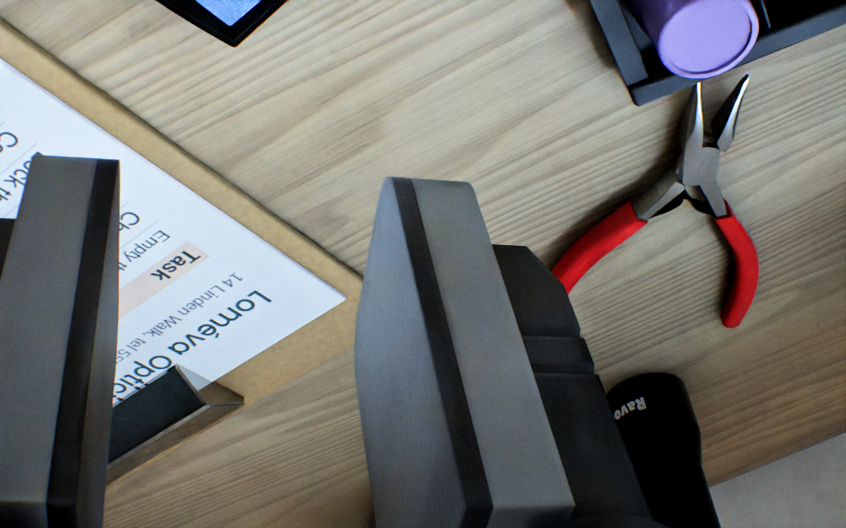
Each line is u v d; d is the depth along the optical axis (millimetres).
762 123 318
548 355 80
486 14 275
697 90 295
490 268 80
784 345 408
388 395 85
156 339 347
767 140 323
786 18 272
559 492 64
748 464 477
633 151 319
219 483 427
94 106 275
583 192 330
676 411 398
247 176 306
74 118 275
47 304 68
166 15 262
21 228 74
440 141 306
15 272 70
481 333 74
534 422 68
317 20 269
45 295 69
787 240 361
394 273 85
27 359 64
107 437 86
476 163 315
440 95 293
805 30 272
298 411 396
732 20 254
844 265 376
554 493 64
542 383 77
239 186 308
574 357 80
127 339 345
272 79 281
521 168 319
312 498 445
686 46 258
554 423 74
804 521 473
